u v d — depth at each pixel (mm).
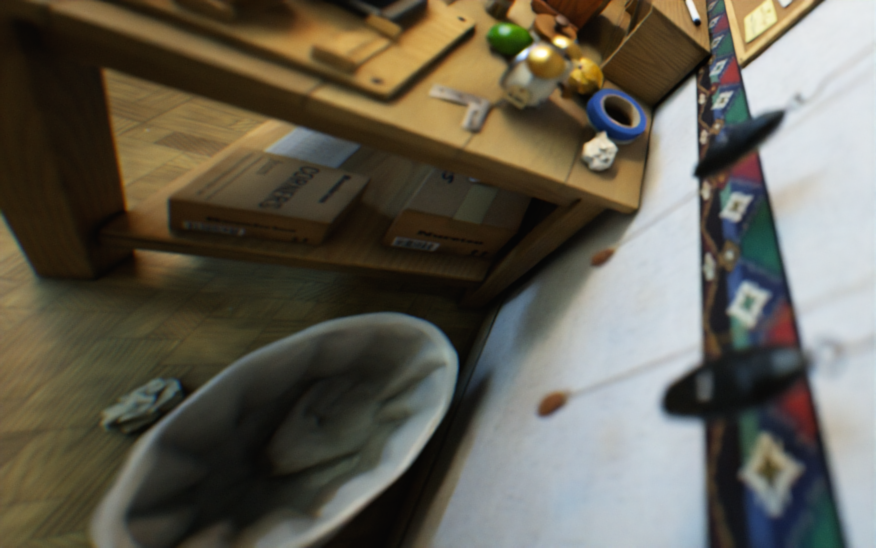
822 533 183
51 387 445
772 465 218
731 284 323
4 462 405
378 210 670
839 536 178
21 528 394
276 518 434
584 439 357
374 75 340
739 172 408
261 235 533
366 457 539
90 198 409
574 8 621
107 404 465
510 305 763
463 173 473
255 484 506
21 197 374
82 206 406
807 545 185
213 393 390
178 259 567
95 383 467
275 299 617
